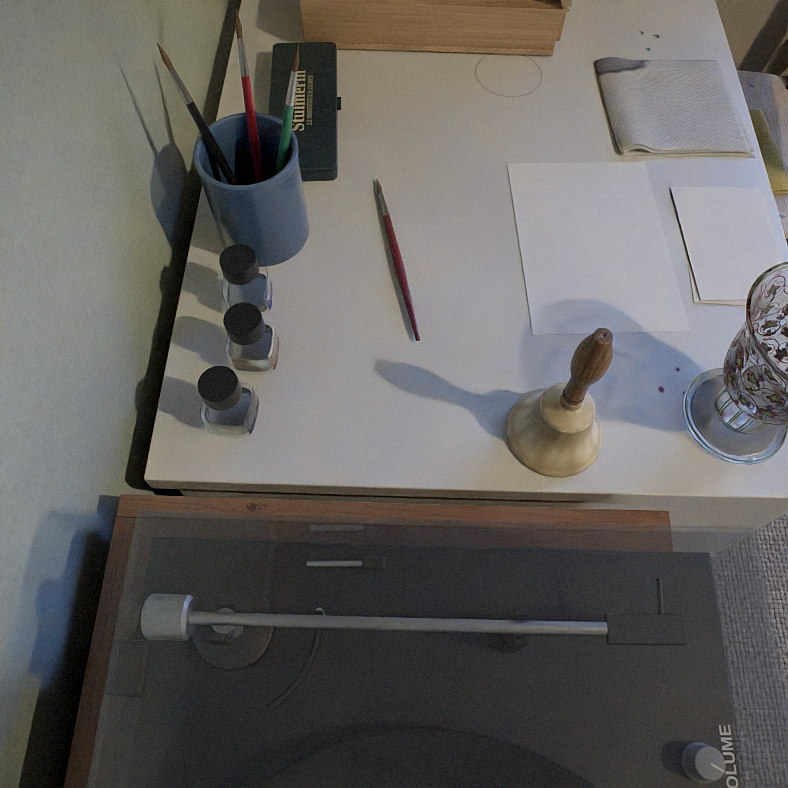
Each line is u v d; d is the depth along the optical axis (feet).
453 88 2.570
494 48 2.623
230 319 1.870
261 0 2.789
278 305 2.137
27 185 1.405
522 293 2.167
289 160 1.920
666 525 1.710
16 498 1.402
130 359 1.994
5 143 1.318
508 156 2.421
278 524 1.701
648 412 1.991
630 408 1.996
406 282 2.147
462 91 2.563
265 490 1.935
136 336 2.034
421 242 2.250
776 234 2.286
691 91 2.565
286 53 2.532
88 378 1.723
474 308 2.140
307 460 1.915
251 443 1.935
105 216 1.789
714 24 2.763
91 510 1.760
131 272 1.979
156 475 1.890
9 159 1.334
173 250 2.341
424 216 2.298
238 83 2.570
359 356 2.061
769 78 4.010
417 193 2.341
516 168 2.394
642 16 2.776
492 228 2.279
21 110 1.368
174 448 1.925
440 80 2.588
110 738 1.485
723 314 2.143
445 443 1.942
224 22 2.871
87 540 1.740
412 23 2.539
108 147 1.790
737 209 2.322
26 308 1.420
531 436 1.876
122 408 1.946
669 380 2.038
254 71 2.600
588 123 2.499
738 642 4.014
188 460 1.910
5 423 1.355
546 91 2.570
